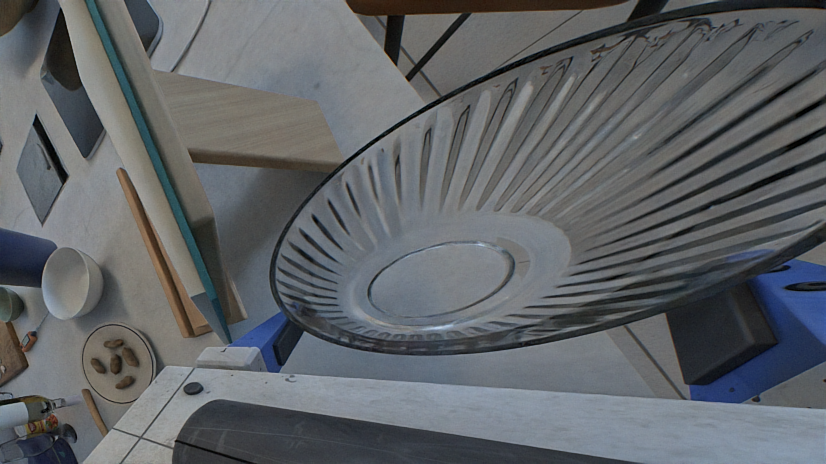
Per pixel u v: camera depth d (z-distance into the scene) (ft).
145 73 0.354
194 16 0.896
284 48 0.756
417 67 1.711
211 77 0.903
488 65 2.038
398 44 1.455
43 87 1.511
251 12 0.789
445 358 0.680
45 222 1.820
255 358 0.291
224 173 0.946
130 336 1.439
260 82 0.813
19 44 1.571
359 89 0.675
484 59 2.044
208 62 0.899
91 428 2.041
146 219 1.165
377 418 0.173
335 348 0.838
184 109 0.573
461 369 0.665
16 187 1.982
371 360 0.783
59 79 1.374
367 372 0.796
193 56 0.927
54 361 2.213
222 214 0.984
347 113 0.700
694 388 0.176
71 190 1.551
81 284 1.657
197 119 0.579
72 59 1.282
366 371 0.797
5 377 3.008
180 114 0.567
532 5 0.935
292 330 0.342
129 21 0.357
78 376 1.995
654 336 1.842
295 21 0.728
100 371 1.661
